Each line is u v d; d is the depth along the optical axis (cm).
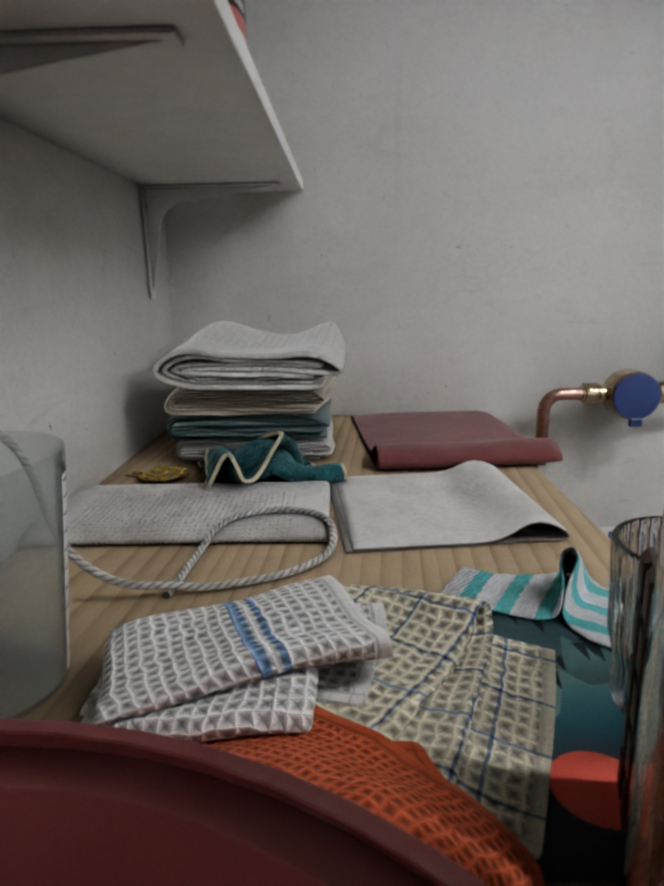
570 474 116.4
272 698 29.6
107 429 80.1
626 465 115.7
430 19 98.3
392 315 109.9
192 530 58.7
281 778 13.7
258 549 56.3
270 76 100.9
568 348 110.6
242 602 37.9
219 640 33.6
